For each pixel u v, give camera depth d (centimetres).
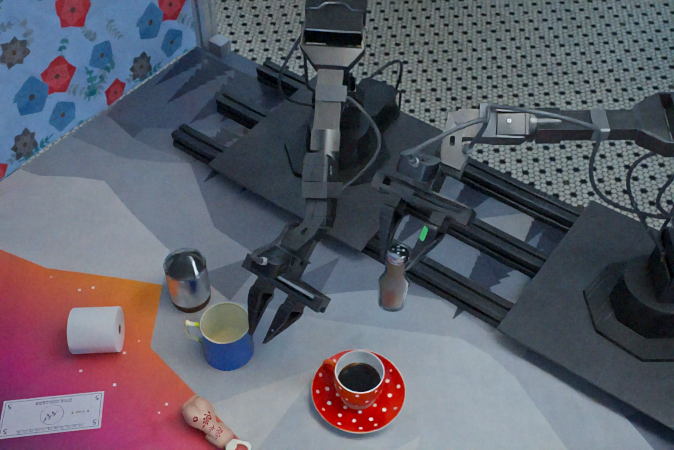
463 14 366.5
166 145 175.5
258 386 136.9
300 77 185.0
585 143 311.5
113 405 134.4
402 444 130.3
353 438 130.9
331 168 124.8
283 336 143.5
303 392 136.2
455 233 158.0
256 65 194.2
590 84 334.7
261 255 117.9
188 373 138.4
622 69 341.2
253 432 131.4
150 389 136.4
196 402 130.0
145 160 172.3
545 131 111.0
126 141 176.1
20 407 134.1
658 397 131.5
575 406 135.3
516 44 352.2
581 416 134.2
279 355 140.9
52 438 130.6
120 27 176.0
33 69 162.3
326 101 127.1
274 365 139.6
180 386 136.8
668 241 130.4
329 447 129.8
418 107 324.5
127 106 183.6
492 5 371.2
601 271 147.0
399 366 139.8
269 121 174.1
